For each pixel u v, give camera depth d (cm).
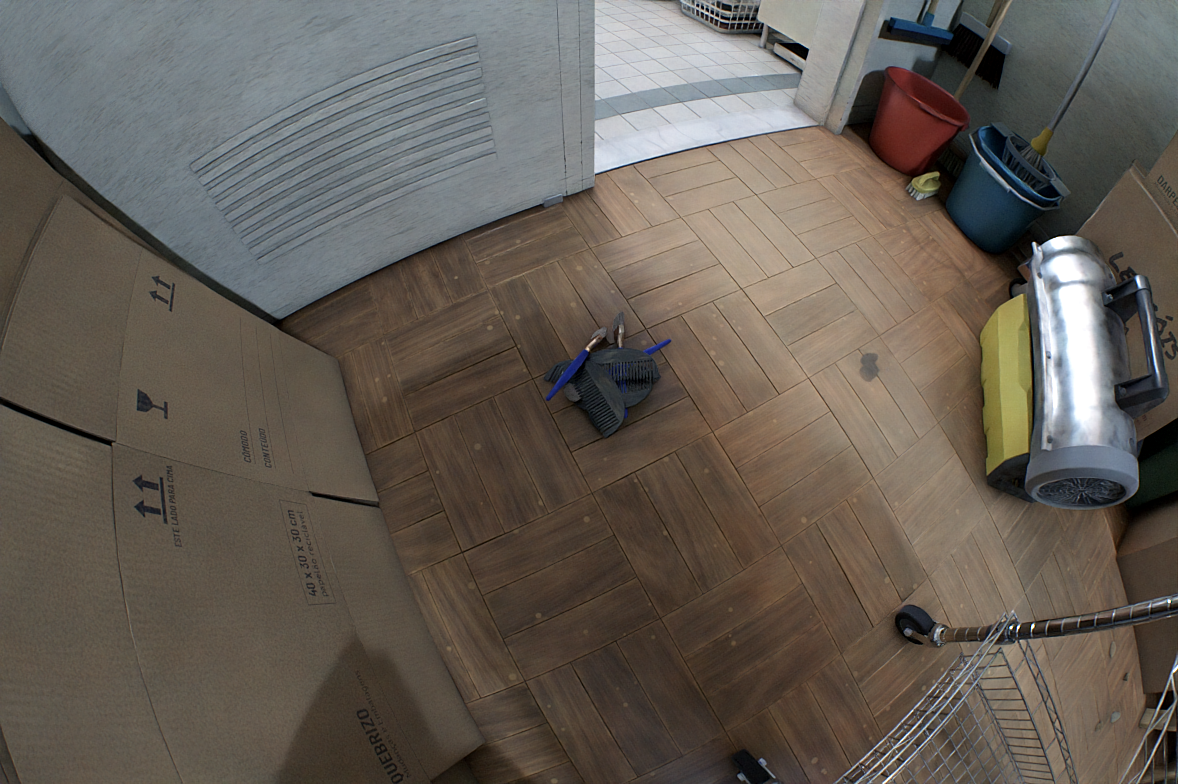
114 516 23.3
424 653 54.3
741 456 70.2
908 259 89.4
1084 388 42.9
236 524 37.8
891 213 96.2
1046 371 50.4
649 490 68.2
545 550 64.4
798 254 88.4
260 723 25.7
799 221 92.8
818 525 65.0
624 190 95.7
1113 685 39.3
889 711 50.5
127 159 36.8
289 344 64.9
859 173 102.7
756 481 68.4
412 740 40.7
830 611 59.1
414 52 52.3
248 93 43.1
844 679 54.0
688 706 54.1
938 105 93.5
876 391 74.8
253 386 51.7
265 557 39.4
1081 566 55.6
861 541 63.5
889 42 87.2
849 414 73.0
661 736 52.2
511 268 86.2
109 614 18.2
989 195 80.2
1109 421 37.6
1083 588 53.3
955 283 87.0
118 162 35.9
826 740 49.8
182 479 33.3
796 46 130.6
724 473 69.1
